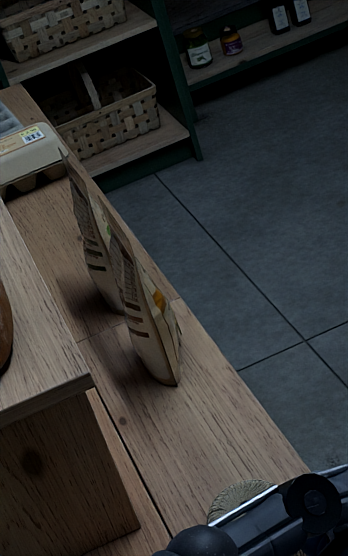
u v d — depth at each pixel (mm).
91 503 899
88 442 869
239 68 3535
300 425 2162
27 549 901
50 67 3040
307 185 2982
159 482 970
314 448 2094
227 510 818
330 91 3456
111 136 3297
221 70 3519
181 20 3706
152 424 1043
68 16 3071
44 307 927
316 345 2365
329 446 2086
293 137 3258
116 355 1160
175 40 3701
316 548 289
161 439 1020
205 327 2553
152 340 1061
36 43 3088
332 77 3543
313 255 2674
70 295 1297
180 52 3726
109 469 888
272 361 2365
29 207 1541
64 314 1264
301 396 2236
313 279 2585
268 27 3686
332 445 2085
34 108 1873
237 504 820
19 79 3029
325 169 3028
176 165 3341
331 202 2865
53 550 910
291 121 3357
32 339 889
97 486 892
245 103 3579
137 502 957
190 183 3209
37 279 972
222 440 992
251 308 2561
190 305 2652
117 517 914
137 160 3304
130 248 990
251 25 3753
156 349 1068
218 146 3365
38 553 906
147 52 3356
